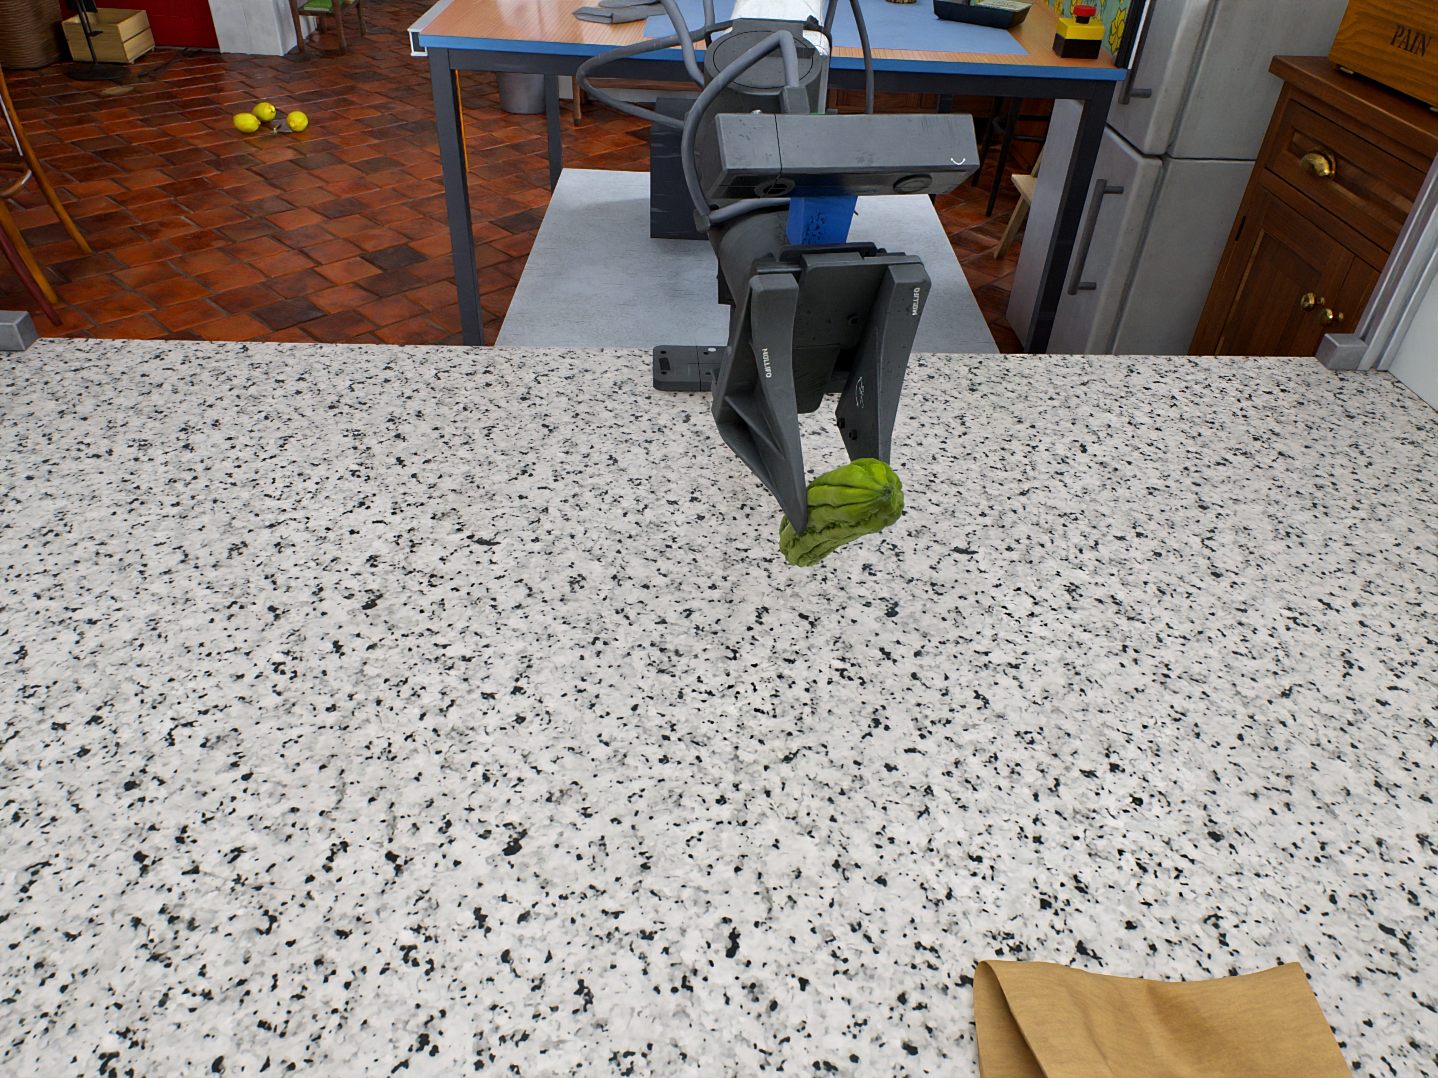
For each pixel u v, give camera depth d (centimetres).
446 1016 46.6
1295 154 197.1
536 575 71.4
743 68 47.5
